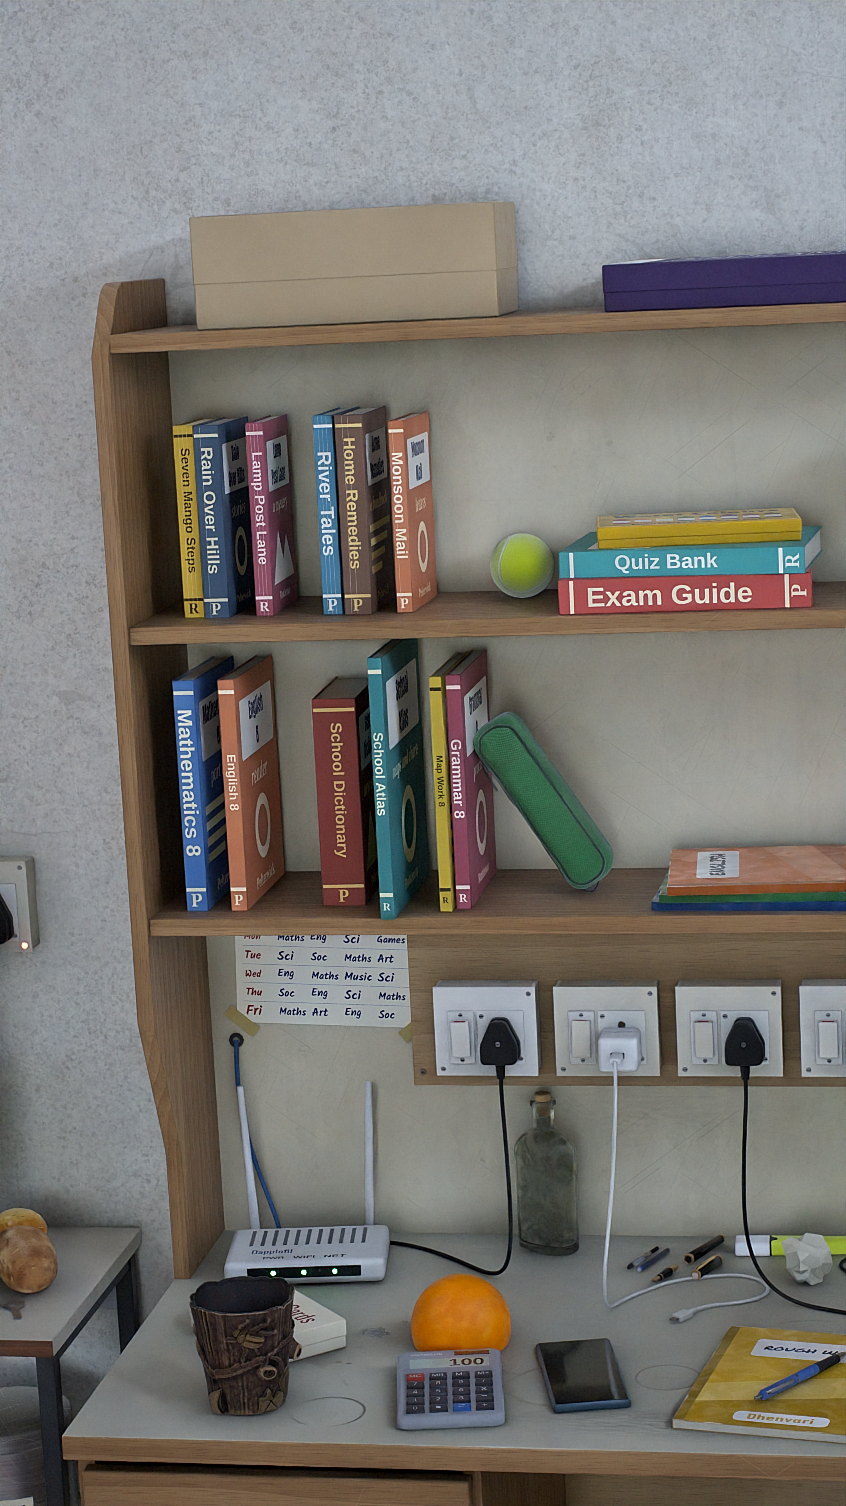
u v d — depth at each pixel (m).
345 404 3.057
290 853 3.160
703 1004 2.954
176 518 3.102
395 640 2.998
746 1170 3.137
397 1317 2.969
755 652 3.030
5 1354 2.964
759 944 2.966
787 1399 2.692
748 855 3.002
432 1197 3.205
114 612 2.910
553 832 2.960
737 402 2.985
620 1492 3.225
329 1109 3.207
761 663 3.031
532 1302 2.991
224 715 2.951
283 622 2.898
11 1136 3.299
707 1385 2.734
